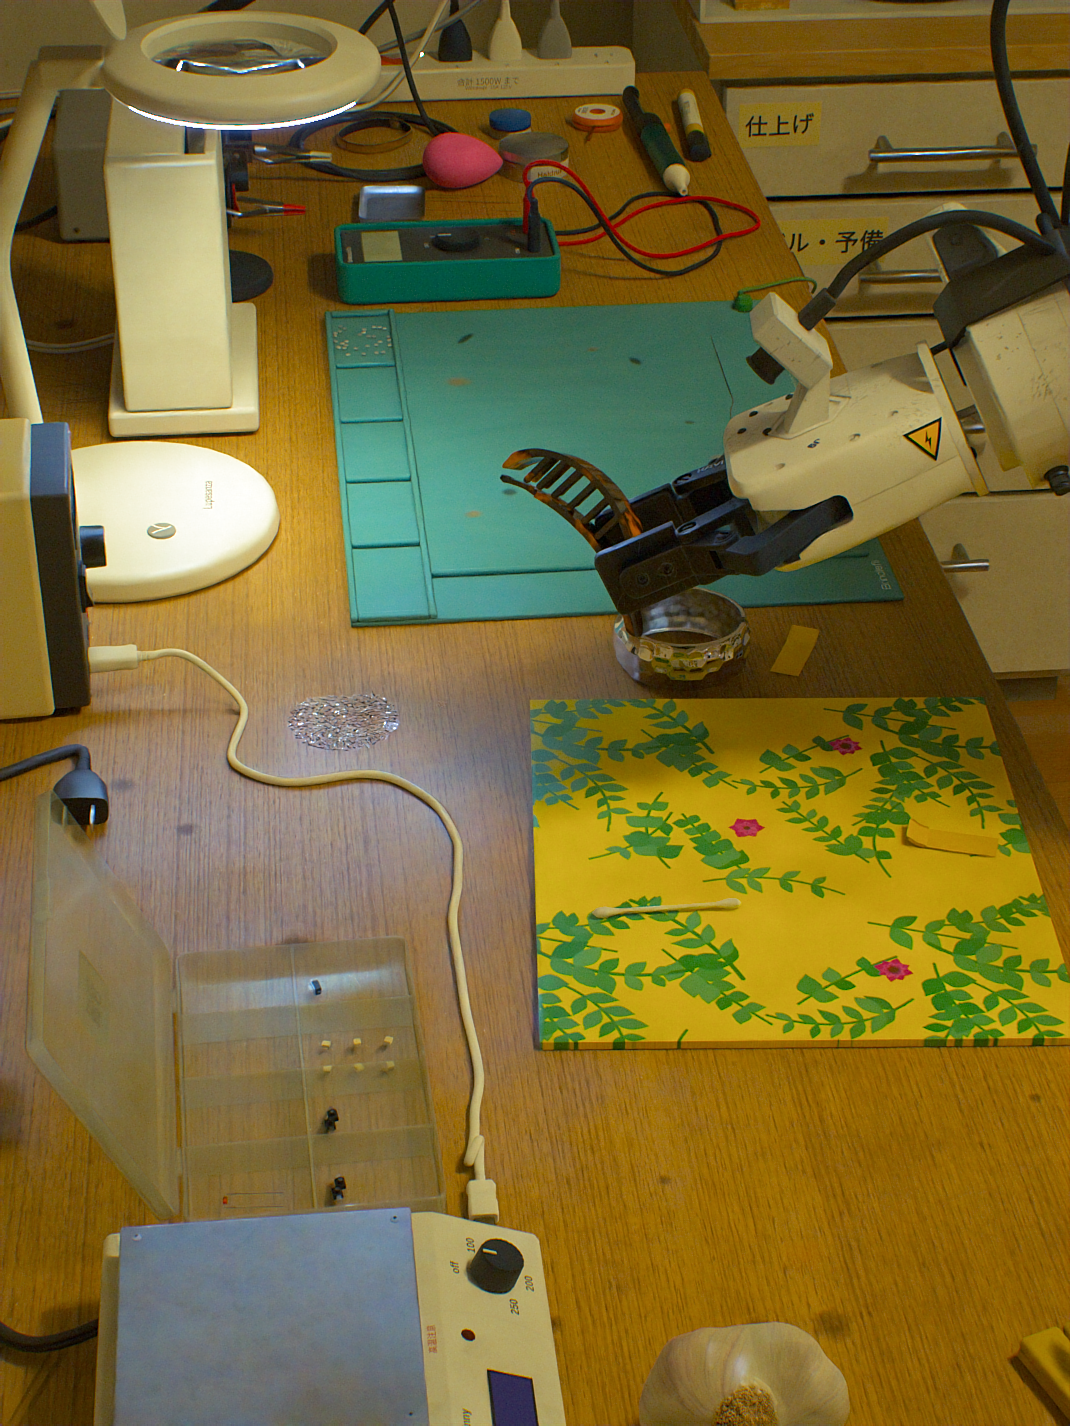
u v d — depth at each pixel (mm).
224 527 1419
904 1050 1077
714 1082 1060
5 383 1390
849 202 2316
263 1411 845
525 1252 946
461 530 1449
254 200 1658
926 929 1139
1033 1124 1039
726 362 1638
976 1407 914
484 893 1168
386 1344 871
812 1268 971
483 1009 1098
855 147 2282
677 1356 864
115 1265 920
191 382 1527
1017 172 2311
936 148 2249
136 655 1287
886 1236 985
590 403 1587
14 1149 1023
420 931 1144
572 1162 1019
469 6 2028
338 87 1273
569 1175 1013
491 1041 1081
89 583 1377
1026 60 2248
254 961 1125
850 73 2237
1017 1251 979
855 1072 1065
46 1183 1007
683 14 2340
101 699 1303
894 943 1131
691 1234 986
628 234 1823
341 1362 864
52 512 1224
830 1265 972
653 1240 983
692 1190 1006
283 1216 992
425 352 1648
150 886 1171
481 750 1266
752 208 1865
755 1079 1061
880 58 2233
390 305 1717
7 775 1239
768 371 1138
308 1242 911
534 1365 898
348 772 1242
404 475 1497
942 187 2311
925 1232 987
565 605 1379
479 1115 1042
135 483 1454
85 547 1287
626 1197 1002
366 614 1363
